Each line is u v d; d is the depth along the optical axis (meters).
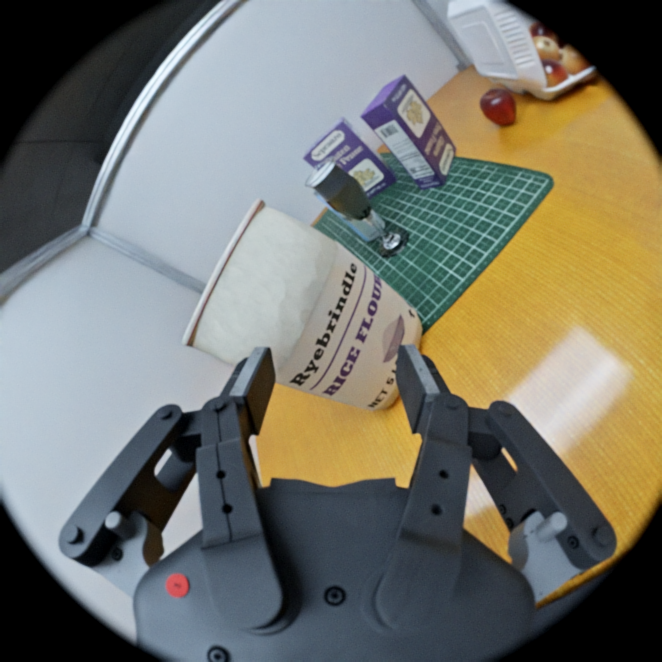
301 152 0.643
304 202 0.749
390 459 0.279
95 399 0.308
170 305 0.639
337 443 0.351
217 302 0.193
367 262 0.473
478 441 0.067
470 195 0.337
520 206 0.262
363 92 0.558
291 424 0.450
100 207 0.516
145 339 0.490
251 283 0.192
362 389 0.254
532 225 0.244
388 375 0.271
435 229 0.371
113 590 0.127
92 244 0.524
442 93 0.549
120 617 0.104
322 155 0.472
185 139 0.510
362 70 0.508
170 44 0.664
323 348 0.211
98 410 0.300
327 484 0.329
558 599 0.071
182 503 0.302
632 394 0.113
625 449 0.103
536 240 0.236
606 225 0.164
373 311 0.240
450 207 0.362
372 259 0.465
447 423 0.064
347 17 0.376
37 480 0.149
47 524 0.124
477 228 0.308
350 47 0.450
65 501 0.166
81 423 0.261
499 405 0.068
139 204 0.569
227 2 0.261
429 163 0.358
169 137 0.488
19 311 0.249
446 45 0.463
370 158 0.472
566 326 0.185
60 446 0.209
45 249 0.347
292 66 0.461
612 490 0.097
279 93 0.508
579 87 0.189
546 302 0.209
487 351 0.246
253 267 0.194
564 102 0.219
